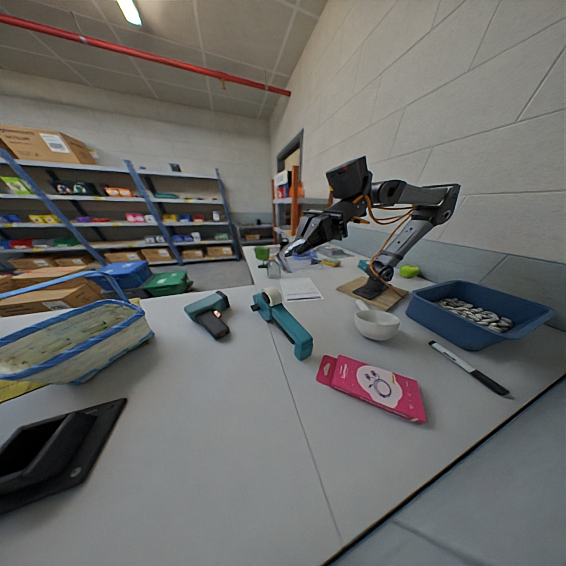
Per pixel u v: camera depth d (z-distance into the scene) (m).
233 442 0.222
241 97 1.807
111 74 1.527
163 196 2.210
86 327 0.349
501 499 0.126
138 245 2.411
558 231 0.423
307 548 0.155
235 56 1.309
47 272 1.373
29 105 1.647
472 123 0.523
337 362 0.317
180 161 2.263
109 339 0.292
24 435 0.195
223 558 0.149
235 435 0.229
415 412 0.242
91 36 1.179
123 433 0.228
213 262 3.030
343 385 0.276
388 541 0.143
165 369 0.317
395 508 0.185
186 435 0.228
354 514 0.172
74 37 1.072
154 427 0.235
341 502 0.179
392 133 0.761
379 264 0.539
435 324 0.415
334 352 0.364
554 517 0.096
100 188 2.175
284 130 1.879
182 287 1.709
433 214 0.441
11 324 0.421
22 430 0.194
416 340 0.403
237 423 0.242
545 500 0.109
